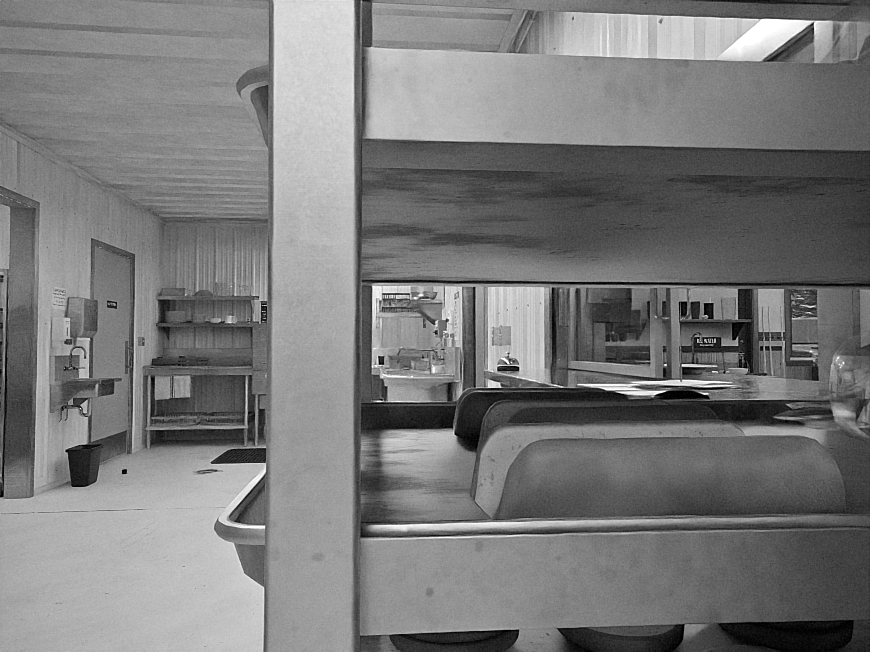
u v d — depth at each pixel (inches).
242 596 115.92
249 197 264.76
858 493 14.50
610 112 8.12
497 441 12.47
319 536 6.75
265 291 315.96
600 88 8.12
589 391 21.60
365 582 7.67
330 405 6.80
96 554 139.91
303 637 6.70
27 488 192.18
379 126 7.85
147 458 258.36
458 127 7.94
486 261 19.97
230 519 8.78
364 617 7.65
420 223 13.80
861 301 35.56
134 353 274.45
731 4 27.43
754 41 44.81
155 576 126.29
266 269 316.43
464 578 7.77
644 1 27.12
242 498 9.72
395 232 14.89
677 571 8.01
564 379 68.07
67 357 211.57
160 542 147.97
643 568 7.97
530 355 112.79
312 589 6.73
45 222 201.73
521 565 7.84
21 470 192.00
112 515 171.82
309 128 6.87
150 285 293.36
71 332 214.25
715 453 10.69
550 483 10.07
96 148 200.47
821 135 8.36
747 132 8.27
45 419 202.06
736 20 48.80
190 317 312.49
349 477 6.80
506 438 12.52
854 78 8.42
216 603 112.89
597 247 17.16
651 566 7.98
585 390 23.66
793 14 28.32
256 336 286.59
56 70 144.40
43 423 201.16
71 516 171.19
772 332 337.26
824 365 37.65
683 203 11.91
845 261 20.13
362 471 16.77
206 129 182.22
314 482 6.76
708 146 8.22
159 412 306.49
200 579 124.46
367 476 16.13
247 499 9.93
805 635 19.07
